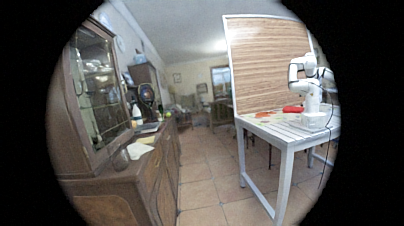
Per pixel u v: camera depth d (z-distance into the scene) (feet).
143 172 2.055
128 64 6.227
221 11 7.670
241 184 4.793
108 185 1.736
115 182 1.708
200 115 20.480
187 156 8.085
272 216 2.767
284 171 2.221
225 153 7.694
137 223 1.925
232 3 6.819
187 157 7.960
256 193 3.597
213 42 13.667
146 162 2.117
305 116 2.254
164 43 11.837
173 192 4.003
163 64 19.276
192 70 21.157
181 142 10.542
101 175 1.767
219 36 12.118
